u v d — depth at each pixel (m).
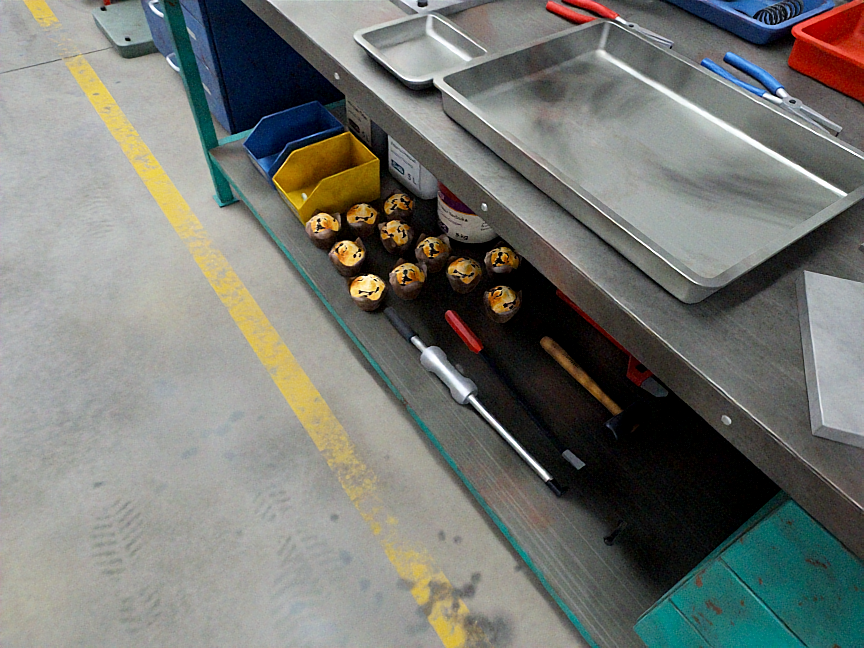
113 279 1.710
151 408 1.455
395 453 1.405
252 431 1.427
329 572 1.233
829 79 0.741
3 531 1.263
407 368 1.309
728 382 0.466
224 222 1.876
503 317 1.369
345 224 1.591
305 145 1.626
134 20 2.546
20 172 1.985
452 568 1.247
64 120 2.176
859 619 0.510
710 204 0.598
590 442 1.213
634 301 0.516
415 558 1.257
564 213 0.584
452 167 0.637
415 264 1.433
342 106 1.941
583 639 1.174
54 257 1.754
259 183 1.683
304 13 0.824
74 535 1.262
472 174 0.617
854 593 0.502
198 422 1.436
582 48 0.760
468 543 1.280
